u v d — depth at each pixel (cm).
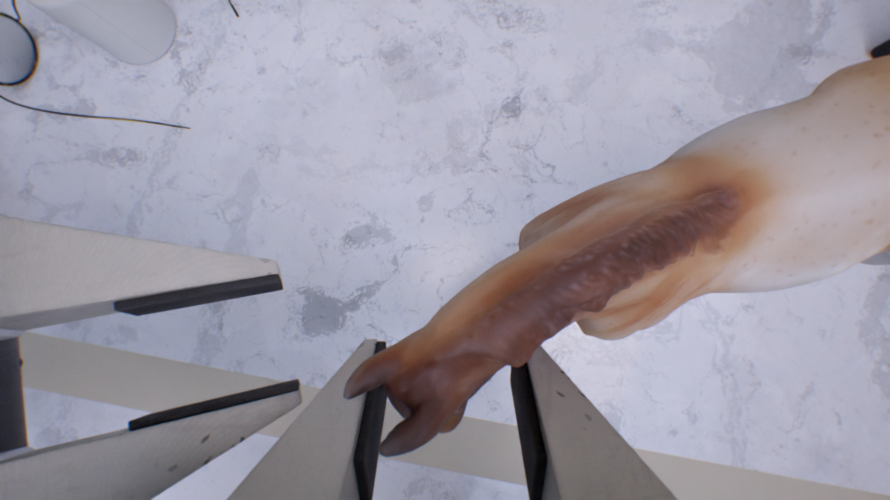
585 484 7.2
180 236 29.4
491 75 29.3
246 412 9.6
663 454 28.0
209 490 28.7
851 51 28.7
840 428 27.8
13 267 8.8
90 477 8.5
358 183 29.2
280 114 29.6
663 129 28.8
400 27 29.6
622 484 7.2
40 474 8.3
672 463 28.0
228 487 28.7
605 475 7.4
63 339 29.4
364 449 8.2
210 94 29.7
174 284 9.7
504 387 28.5
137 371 29.1
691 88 28.9
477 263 28.8
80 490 8.4
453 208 29.0
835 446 27.8
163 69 29.9
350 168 29.3
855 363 27.9
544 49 29.2
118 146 29.8
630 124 28.9
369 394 9.3
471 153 29.1
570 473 7.4
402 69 29.4
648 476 7.4
